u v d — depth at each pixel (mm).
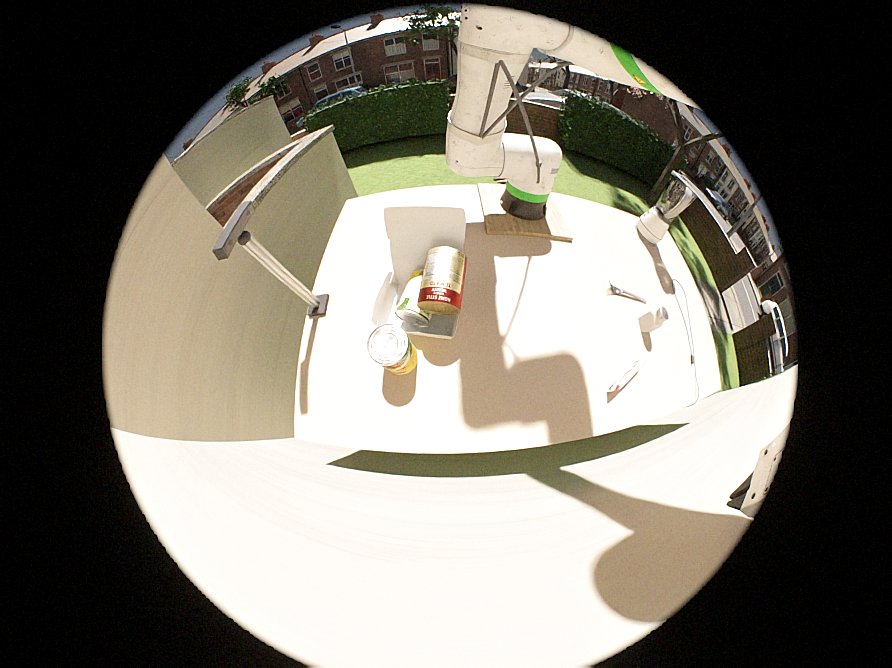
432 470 593
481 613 80
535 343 455
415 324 475
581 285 495
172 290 203
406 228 376
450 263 359
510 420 413
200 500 95
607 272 508
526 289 493
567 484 386
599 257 524
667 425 668
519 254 525
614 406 405
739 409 271
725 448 154
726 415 329
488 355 452
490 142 286
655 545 84
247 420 532
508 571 142
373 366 454
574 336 456
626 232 565
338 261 544
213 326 397
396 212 346
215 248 159
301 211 787
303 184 727
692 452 263
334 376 450
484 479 502
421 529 250
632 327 458
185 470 125
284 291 769
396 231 384
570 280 499
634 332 453
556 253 526
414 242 403
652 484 236
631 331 454
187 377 282
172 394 212
